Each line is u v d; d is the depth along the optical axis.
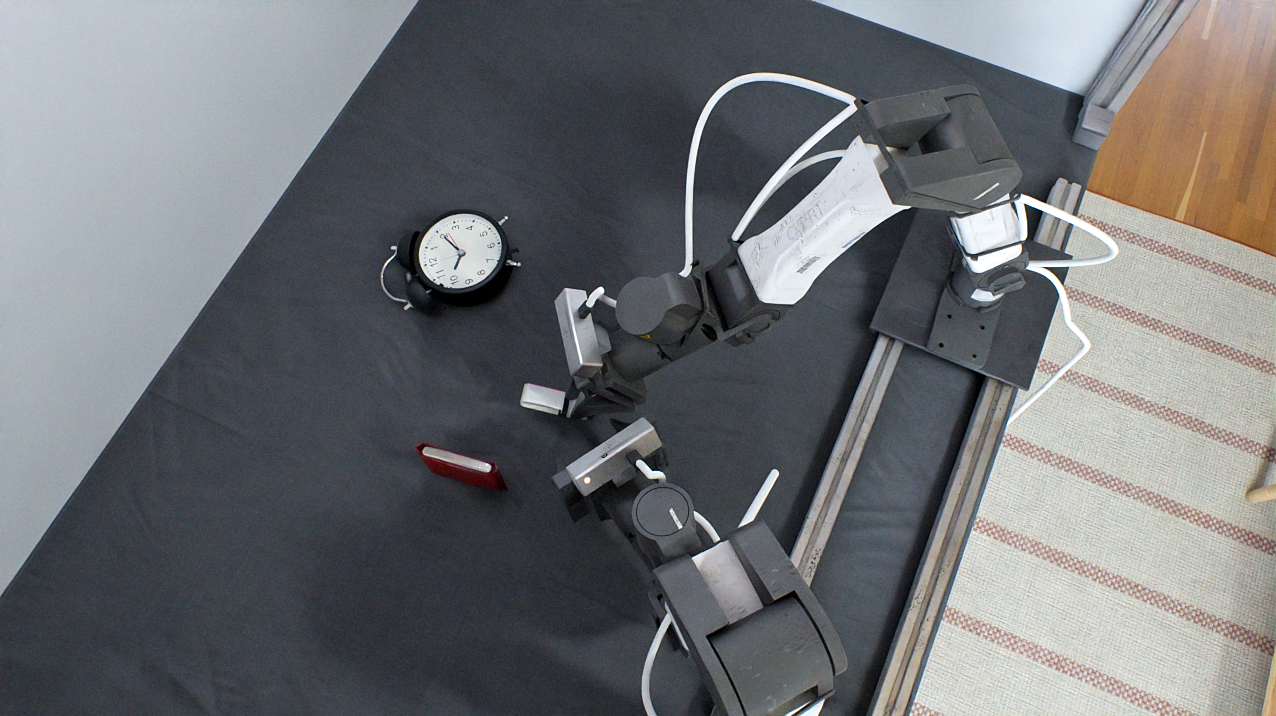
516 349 1.198
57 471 1.089
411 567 1.096
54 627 1.070
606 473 0.924
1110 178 2.233
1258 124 2.291
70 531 1.111
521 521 1.117
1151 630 1.844
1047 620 1.851
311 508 1.122
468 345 1.200
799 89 1.349
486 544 1.106
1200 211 2.200
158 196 1.065
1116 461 1.971
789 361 1.193
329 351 1.197
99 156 0.964
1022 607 1.860
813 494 1.129
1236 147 2.266
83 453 1.117
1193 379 2.040
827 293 1.229
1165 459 1.973
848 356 1.196
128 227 1.040
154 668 1.054
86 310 1.031
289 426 1.160
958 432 1.159
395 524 1.115
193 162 1.095
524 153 1.307
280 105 1.202
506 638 1.067
